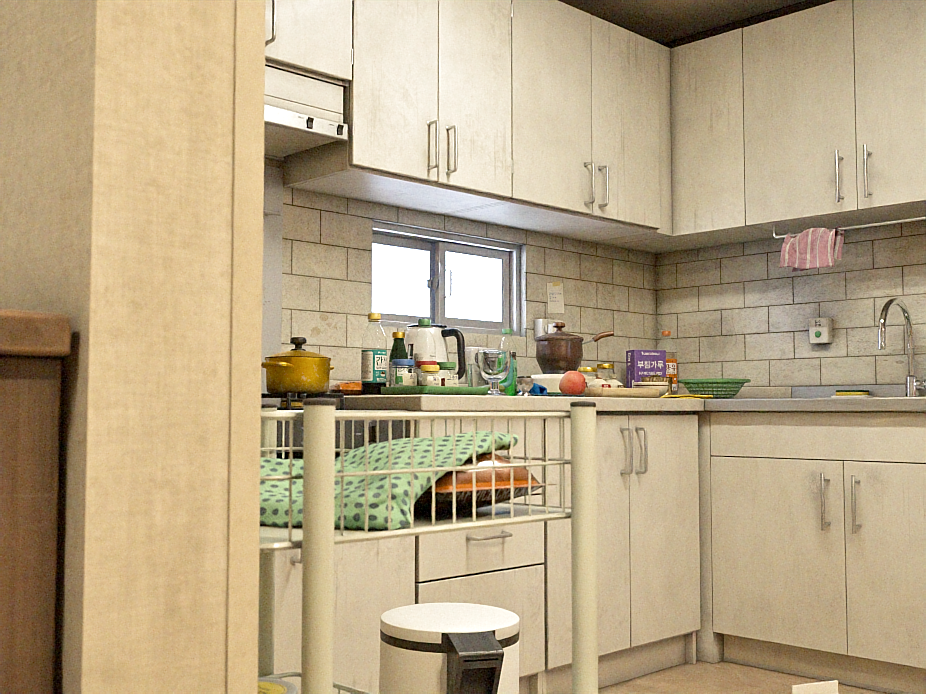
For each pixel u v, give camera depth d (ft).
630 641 10.082
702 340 13.304
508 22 10.460
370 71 9.158
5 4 2.058
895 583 9.603
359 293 10.297
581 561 2.769
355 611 7.736
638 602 10.182
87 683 1.698
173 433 1.825
